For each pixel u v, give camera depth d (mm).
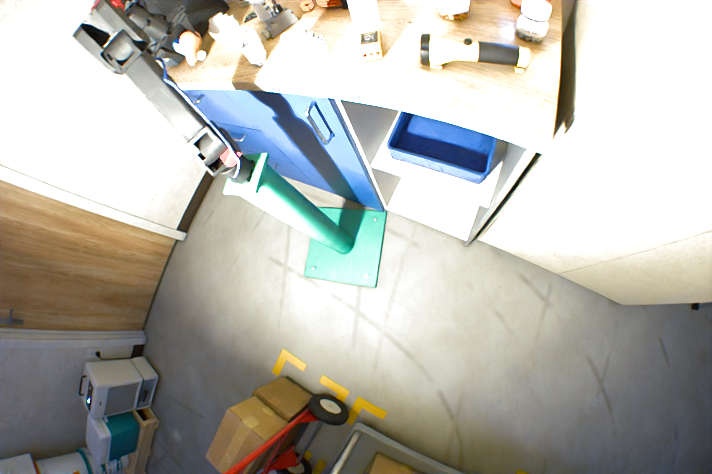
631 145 238
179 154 1397
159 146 1252
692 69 101
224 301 1431
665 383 601
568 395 791
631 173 276
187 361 1418
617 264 533
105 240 1188
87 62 690
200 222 1658
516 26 331
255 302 1364
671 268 366
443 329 1054
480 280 1057
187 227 1670
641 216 330
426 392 1001
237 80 506
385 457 832
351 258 1250
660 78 137
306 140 756
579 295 889
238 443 731
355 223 1289
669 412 545
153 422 1336
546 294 945
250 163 528
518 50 274
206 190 1704
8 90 437
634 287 568
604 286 712
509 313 981
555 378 835
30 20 383
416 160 717
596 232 482
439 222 1071
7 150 523
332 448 1040
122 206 1175
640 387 656
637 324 744
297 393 1091
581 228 512
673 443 479
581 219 481
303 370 1189
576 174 373
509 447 811
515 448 800
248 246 1470
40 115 606
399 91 361
